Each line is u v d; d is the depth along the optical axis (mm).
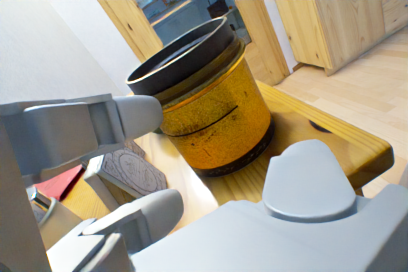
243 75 179
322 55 1575
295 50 1850
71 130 79
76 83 1044
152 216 116
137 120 113
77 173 377
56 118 74
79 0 1414
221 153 189
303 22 1553
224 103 171
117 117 106
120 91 1669
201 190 205
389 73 1369
